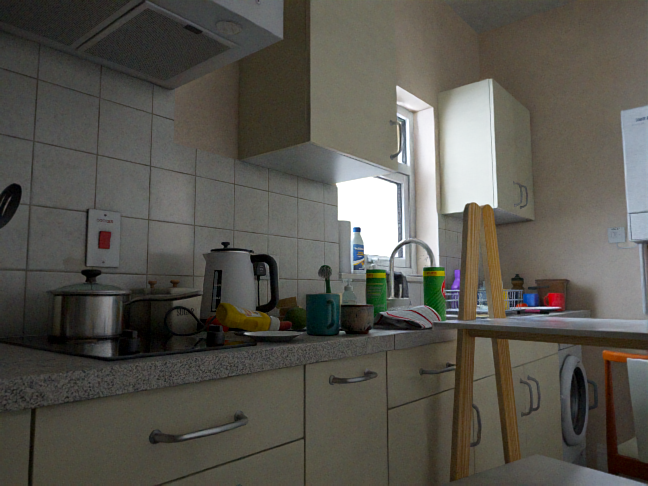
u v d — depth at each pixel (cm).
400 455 124.3
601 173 286.3
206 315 130.6
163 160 143.2
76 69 125.4
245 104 165.5
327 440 103.3
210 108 158.6
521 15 318.1
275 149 154.7
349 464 108.4
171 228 143.8
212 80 160.0
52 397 60.7
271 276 135.8
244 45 120.6
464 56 320.1
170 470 75.0
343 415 108.0
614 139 283.2
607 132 285.8
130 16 106.5
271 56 159.1
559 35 306.8
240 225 164.0
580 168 293.7
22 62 115.6
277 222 177.4
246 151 163.4
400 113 276.4
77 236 122.9
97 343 92.4
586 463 279.9
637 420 167.7
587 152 291.9
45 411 62.2
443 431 142.6
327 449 103.2
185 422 77.6
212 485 80.7
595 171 288.4
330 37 156.6
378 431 117.7
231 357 82.5
